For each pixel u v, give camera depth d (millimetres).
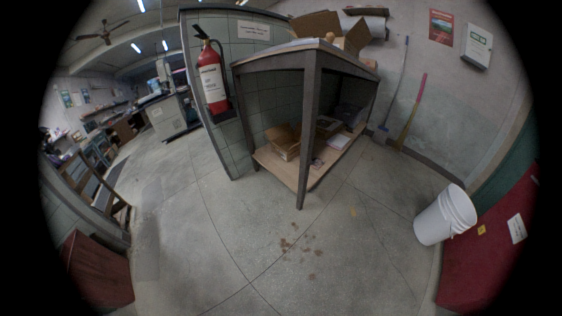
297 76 861
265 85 711
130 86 2394
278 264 455
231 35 393
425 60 513
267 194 792
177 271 320
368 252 458
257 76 637
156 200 647
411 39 492
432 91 616
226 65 476
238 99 575
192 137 1503
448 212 261
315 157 797
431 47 383
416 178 825
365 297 274
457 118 482
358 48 475
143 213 520
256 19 408
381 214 623
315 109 303
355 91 1298
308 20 320
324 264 446
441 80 481
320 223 627
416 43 480
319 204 727
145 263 258
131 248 270
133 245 296
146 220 487
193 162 1050
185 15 185
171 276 283
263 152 860
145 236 394
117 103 1408
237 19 352
